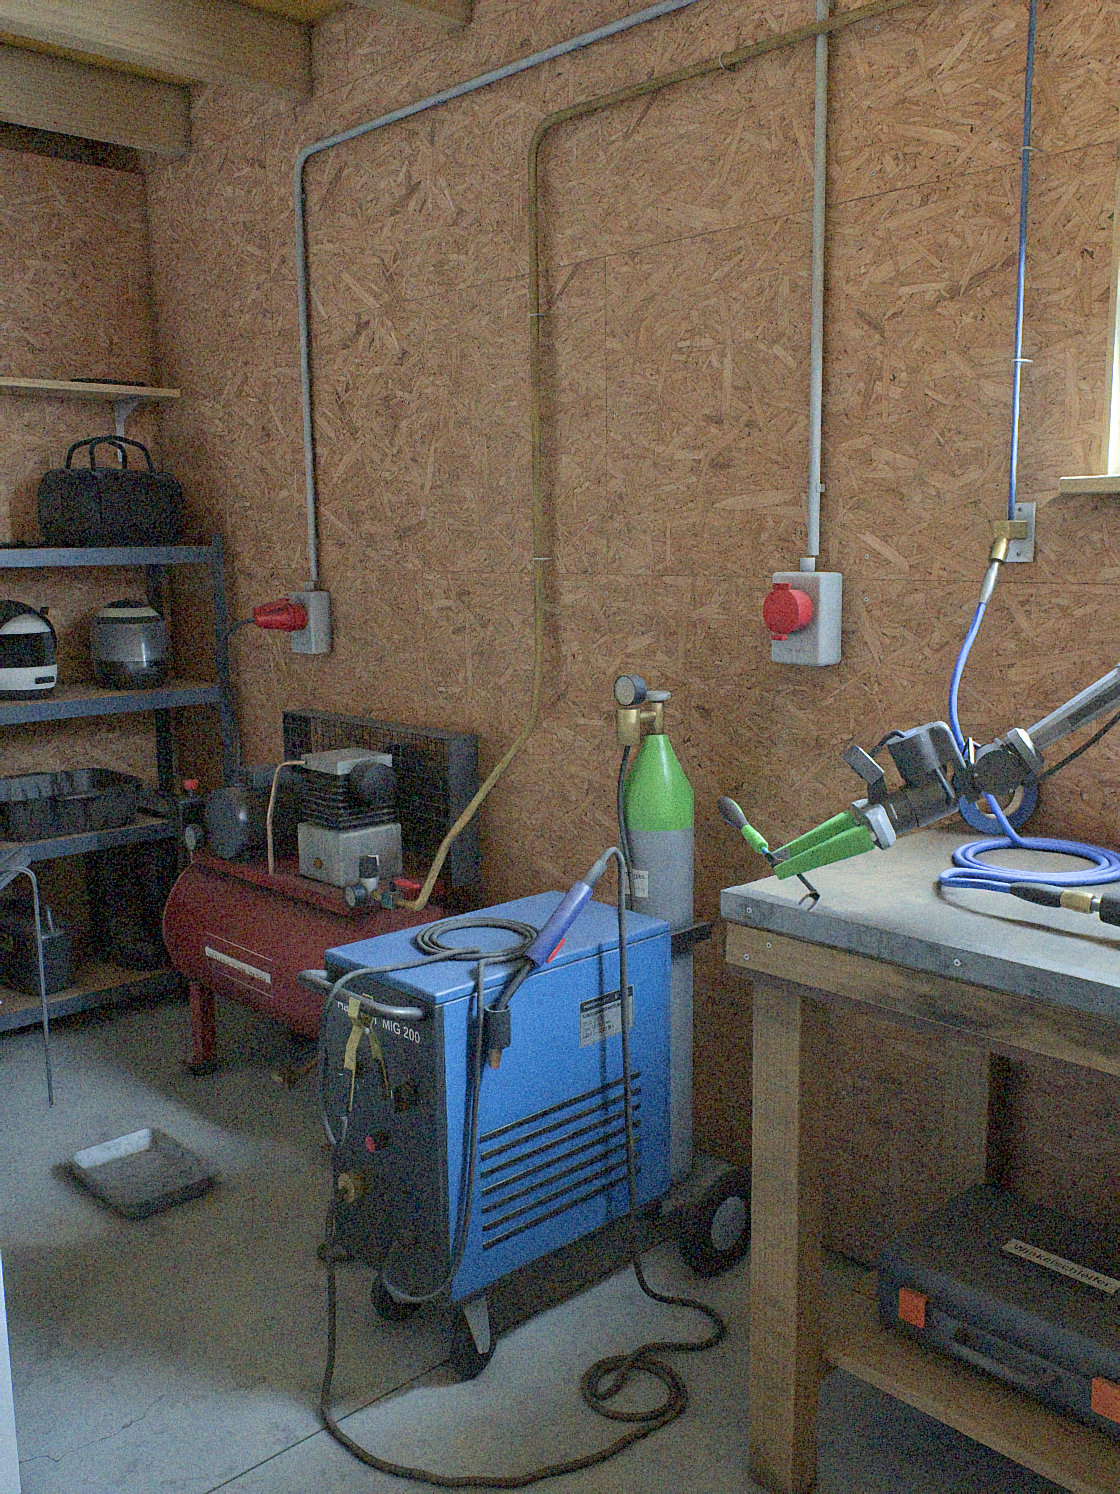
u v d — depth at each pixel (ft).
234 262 11.781
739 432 7.883
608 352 8.585
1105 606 6.386
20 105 11.014
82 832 11.737
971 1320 5.799
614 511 8.713
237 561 12.355
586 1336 7.322
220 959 10.300
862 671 7.444
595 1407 6.686
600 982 7.165
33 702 11.307
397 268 10.091
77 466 12.621
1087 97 6.169
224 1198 8.901
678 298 8.105
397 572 10.543
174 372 12.811
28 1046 11.619
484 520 9.689
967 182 6.649
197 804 10.895
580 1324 7.434
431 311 9.854
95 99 11.435
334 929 9.417
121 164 13.103
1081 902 5.020
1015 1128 7.075
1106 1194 6.738
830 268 7.291
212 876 10.783
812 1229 5.893
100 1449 6.457
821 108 7.126
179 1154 9.379
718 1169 7.863
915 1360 5.923
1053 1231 6.254
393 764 10.123
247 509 12.114
